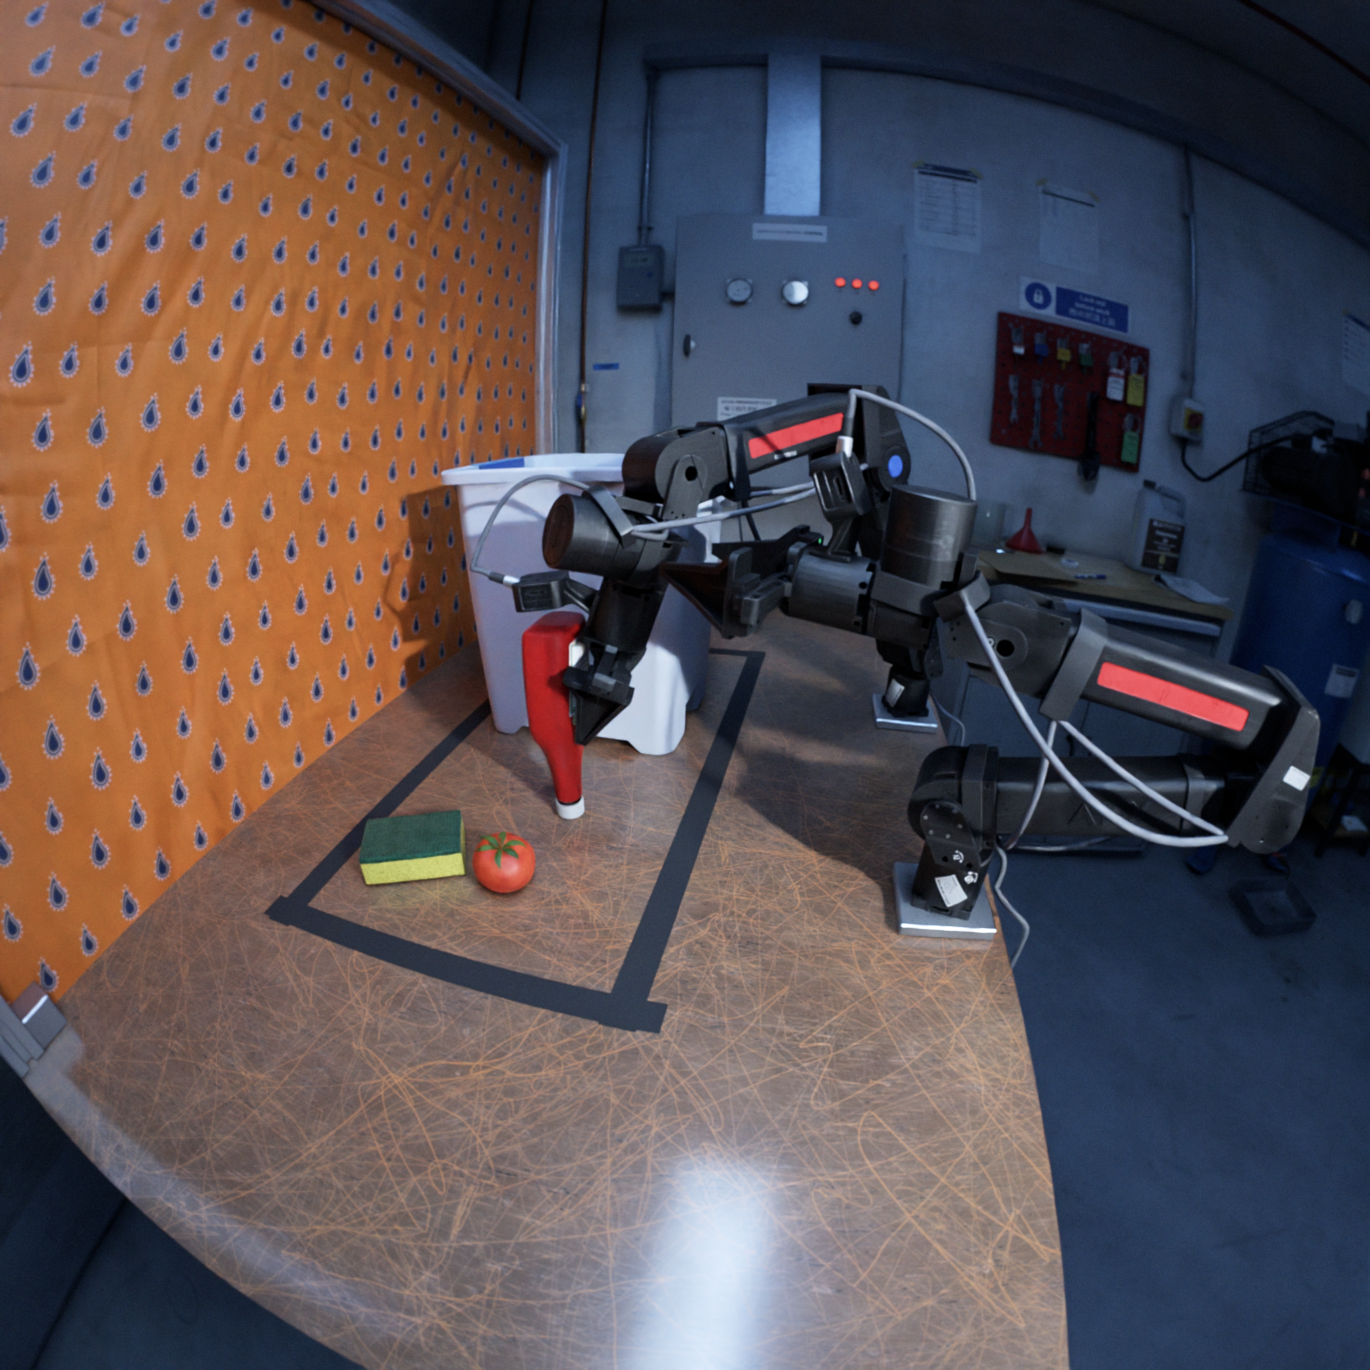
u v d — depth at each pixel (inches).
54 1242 12.84
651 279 61.18
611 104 52.23
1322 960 46.63
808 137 50.20
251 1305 19.59
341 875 20.52
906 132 49.83
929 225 55.29
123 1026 11.96
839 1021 16.33
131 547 15.33
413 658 36.07
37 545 11.13
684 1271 9.66
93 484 12.96
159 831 17.73
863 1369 7.30
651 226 59.48
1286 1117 31.24
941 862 18.19
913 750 30.86
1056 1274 8.55
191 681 19.30
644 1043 15.55
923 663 30.59
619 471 23.62
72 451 11.67
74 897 13.20
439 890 20.48
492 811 25.06
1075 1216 30.07
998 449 66.12
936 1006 16.64
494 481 24.77
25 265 6.74
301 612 25.69
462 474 24.90
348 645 29.67
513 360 41.82
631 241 61.23
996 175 50.37
